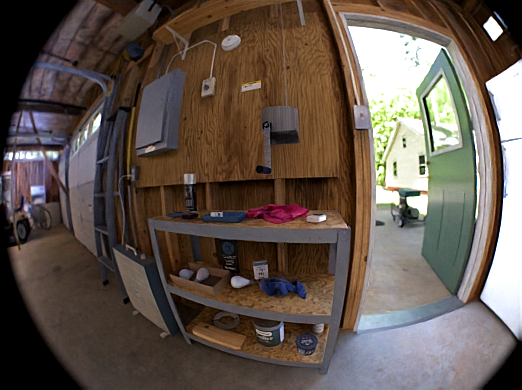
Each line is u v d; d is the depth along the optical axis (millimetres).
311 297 622
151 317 737
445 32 467
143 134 857
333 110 743
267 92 801
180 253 1124
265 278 738
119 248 794
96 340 330
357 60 697
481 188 642
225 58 835
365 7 615
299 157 794
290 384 476
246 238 536
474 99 543
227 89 845
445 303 720
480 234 620
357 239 776
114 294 896
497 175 541
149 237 1201
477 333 277
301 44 738
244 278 720
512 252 304
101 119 1087
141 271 673
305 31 722
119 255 767
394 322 771
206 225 566
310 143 779
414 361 409
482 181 623
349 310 805
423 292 969
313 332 747
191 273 742
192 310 1021
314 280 754
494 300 333
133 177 1008
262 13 854
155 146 870
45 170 1873
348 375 482
